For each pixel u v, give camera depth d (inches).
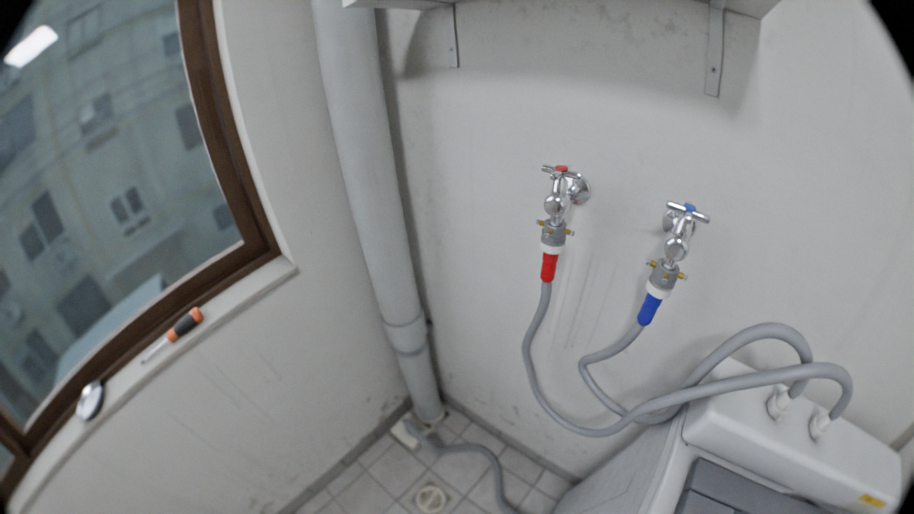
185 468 19.37
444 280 31.63
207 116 16.90
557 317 23.46
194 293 21.68
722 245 11.75
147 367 15.49
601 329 20.87
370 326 36.25
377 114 19.01
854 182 4.04
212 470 22.40
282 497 32.91
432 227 28.13
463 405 48.59
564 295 21.77
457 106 18.75
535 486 39.41
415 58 18.27
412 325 32.12
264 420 27.30
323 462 38.07
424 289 35.54
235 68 13.92
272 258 26.02
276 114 18.20
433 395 43.63
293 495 34.76
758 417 8.25
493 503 38.03
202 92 15.24
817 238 7.01
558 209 14.57
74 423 9.26
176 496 18.25
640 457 15.55
